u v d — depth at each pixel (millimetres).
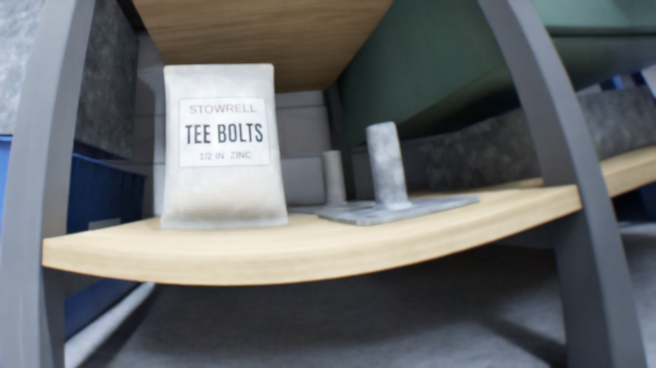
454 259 427
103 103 511
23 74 447
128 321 367
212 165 306
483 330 173
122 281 485
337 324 306
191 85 356
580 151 114
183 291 528
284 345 275
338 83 782
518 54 176
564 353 91
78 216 362
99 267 166
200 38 543
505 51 193
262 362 242
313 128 819
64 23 249
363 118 623
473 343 161
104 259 168
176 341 307
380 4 421
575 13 157
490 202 164
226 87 349
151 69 995
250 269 152
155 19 485
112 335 314
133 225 328
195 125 325
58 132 220
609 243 81
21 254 171
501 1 190
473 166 335
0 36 497
